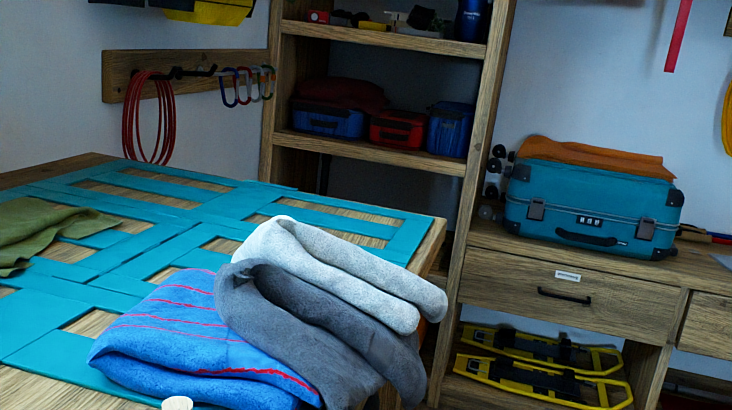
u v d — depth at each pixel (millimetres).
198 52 1463
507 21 1785
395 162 1868
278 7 1840
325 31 1823
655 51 2055
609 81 2113
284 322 487
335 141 1916
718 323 1741
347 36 1810
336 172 2447
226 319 506
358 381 496
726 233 2140
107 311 599
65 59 1090
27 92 1021
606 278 1789
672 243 1869
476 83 2226
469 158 1809
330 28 1817
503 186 2294
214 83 1565
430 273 1935
